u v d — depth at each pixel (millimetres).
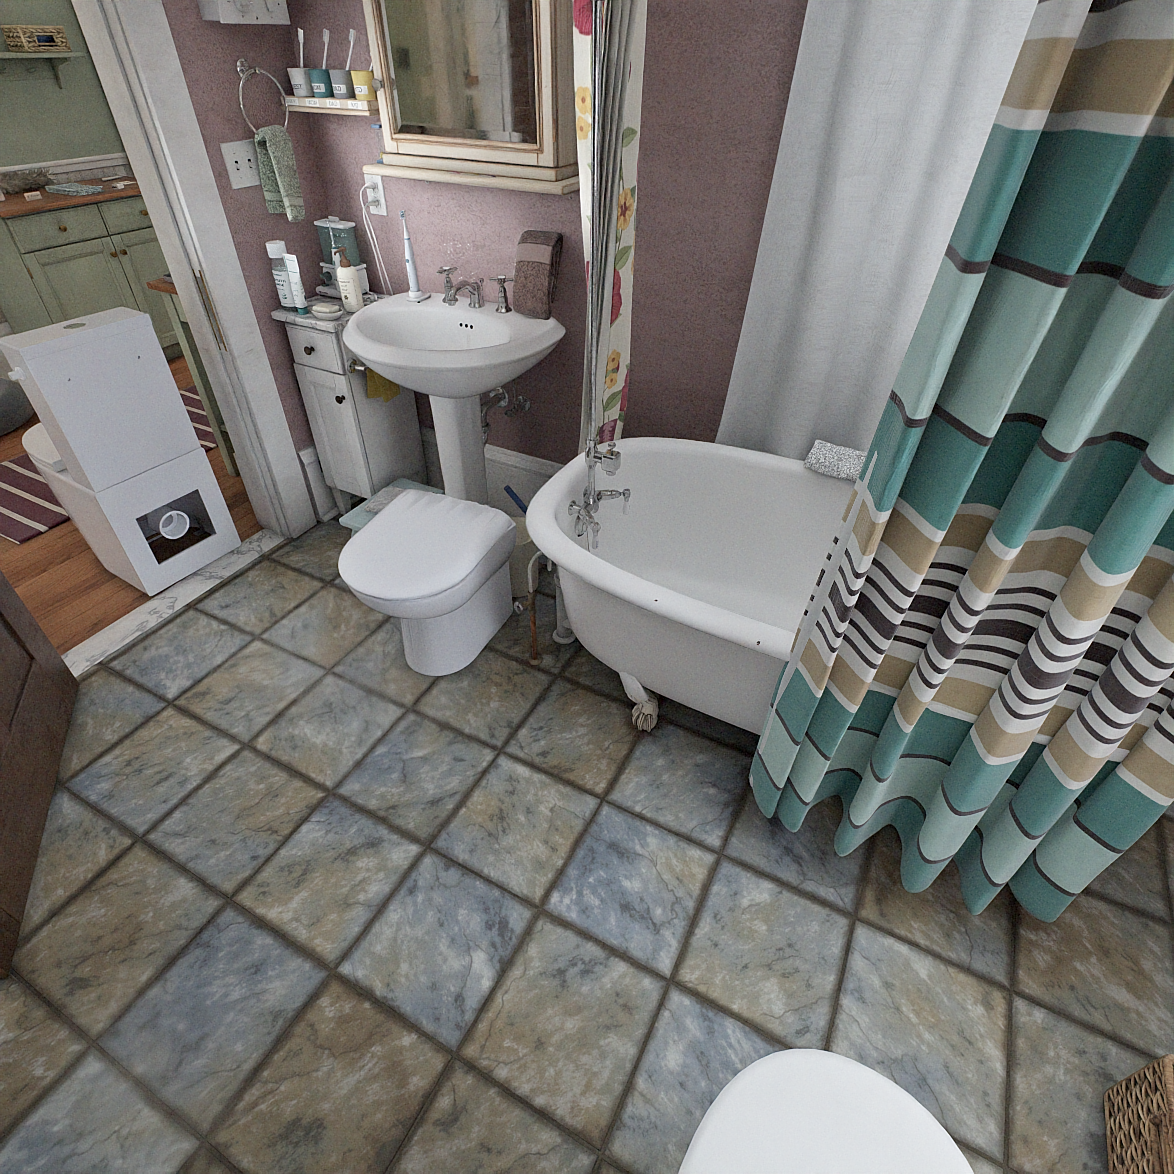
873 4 1270
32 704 1696
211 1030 1298
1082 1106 1215
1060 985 1370
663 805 1684
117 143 3759
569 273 1992
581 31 1271
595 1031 1301
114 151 3758
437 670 2004
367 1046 1279
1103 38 706
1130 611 992
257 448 2331
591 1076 1245
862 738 1333
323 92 1961
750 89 1532
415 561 1736
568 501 1749
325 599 2287
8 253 3176
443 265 2183
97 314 1978
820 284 1571
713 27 1501
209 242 1937
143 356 2016
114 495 2078
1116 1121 1163
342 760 1782
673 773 1758
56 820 1640
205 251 1934
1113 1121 1175
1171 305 787
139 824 1634
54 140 3507
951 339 844
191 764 1768
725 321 1853
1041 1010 1335
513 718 1895
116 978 1367
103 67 1707
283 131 1980
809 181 1545
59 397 1869
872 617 1090
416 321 2124
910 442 924
